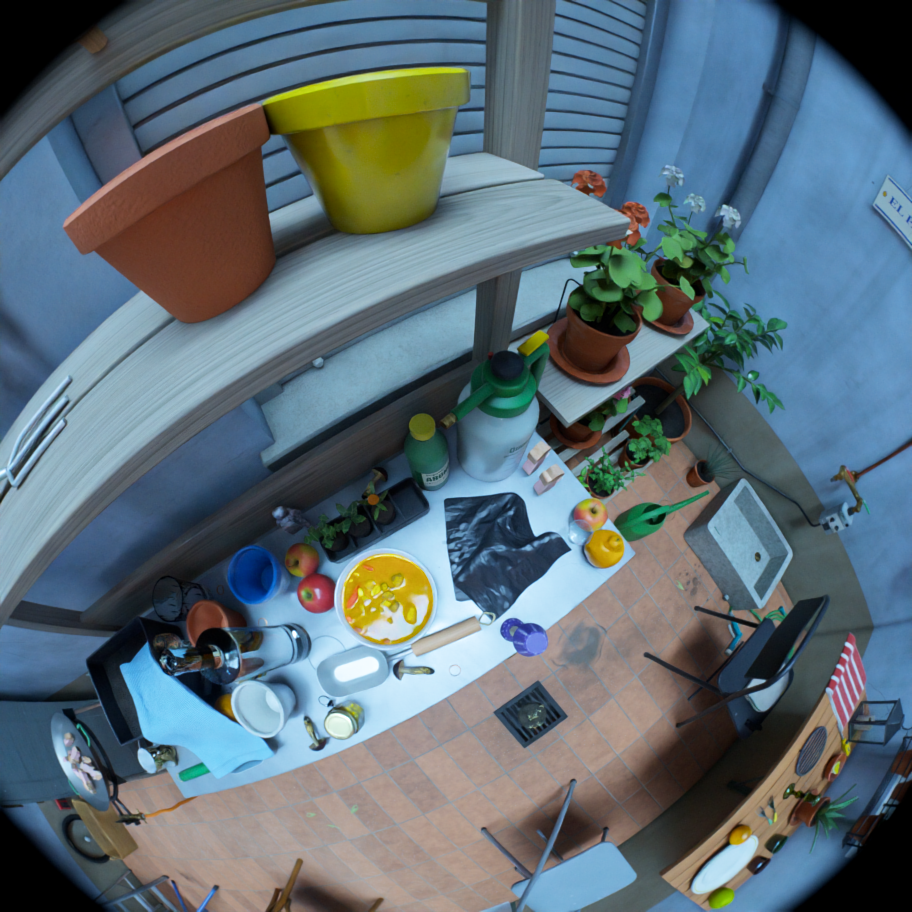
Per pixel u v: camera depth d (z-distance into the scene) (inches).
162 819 26.52
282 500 21.73
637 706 42.86
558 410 24.70
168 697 13.35
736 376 34.90
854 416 25.04
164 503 18.59
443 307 26.86
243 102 7.35
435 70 3.30
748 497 50.51
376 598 19.32
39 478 4.55
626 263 13.91
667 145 16.70
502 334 20.20
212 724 14.04
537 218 7.33
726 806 22.56
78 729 15.14
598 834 31.69
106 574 18.43
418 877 28.79
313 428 22.32
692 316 29.82
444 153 5.68
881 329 15.84
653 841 25.68
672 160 17.51
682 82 10.34
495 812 36.05
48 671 18.22
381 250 6.68
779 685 25.60
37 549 3.84
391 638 18.33
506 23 4.33
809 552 39.98
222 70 5.08
